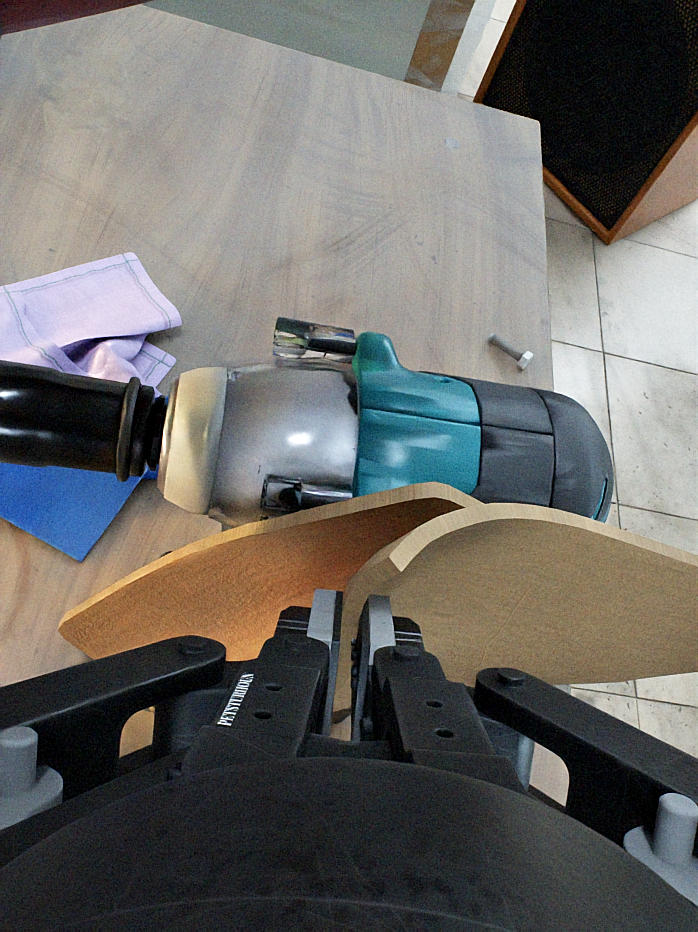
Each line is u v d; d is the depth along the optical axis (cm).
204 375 23.9
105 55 66.3
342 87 72.1
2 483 45.8
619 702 145.1
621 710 144.5
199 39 70.3
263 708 10.8
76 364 51.4
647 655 23.6
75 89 63.6
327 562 23.6
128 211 59.0
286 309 58.4
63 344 50.8
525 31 194.8
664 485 172.1
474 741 10.5
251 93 68.6
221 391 23.3
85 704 11.5
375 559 16.8
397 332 60.0
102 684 12.2
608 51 180.9
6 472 46.1
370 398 23.6
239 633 26.7
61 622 26.1
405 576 19.9
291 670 12.2
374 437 23.1
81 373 50.8
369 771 5.5
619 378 184.0
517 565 20.4
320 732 14.6
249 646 27.0
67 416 22.9
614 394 181.2
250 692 11.3
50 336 52.1
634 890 5.1
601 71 184.3
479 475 23.7
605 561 20.2
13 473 46.2
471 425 24.0
